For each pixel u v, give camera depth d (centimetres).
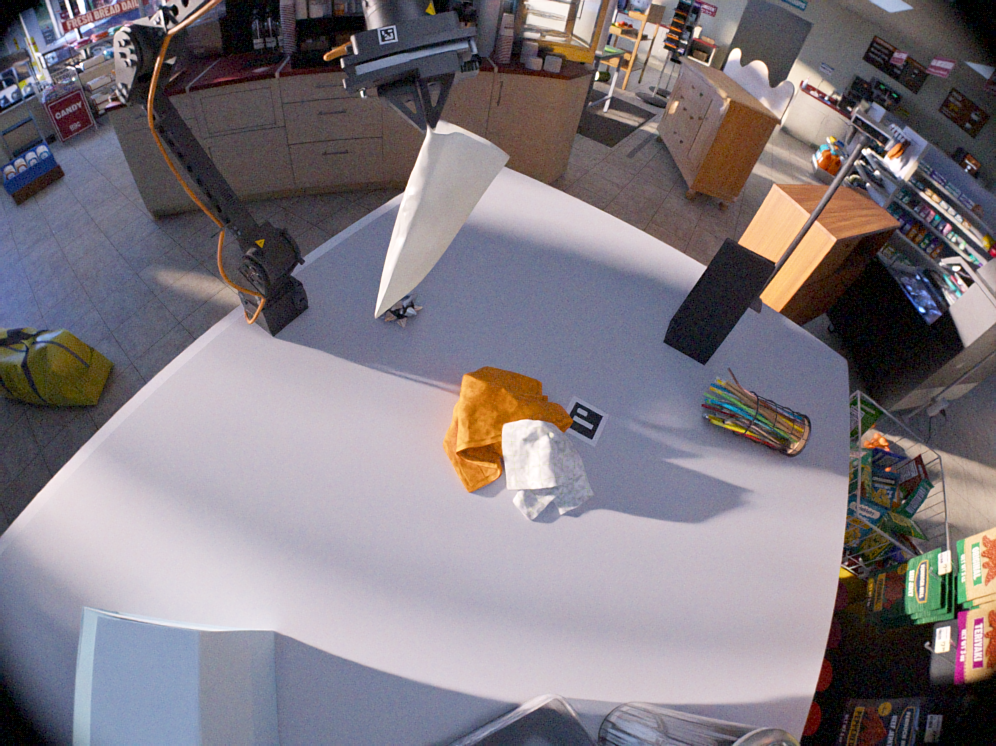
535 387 71.3
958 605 51.8
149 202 198.4
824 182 453.2
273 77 166.7
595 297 88.2
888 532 79.6
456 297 82.4
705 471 66.7
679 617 51.5
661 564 56.3
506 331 79.0
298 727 36.8
